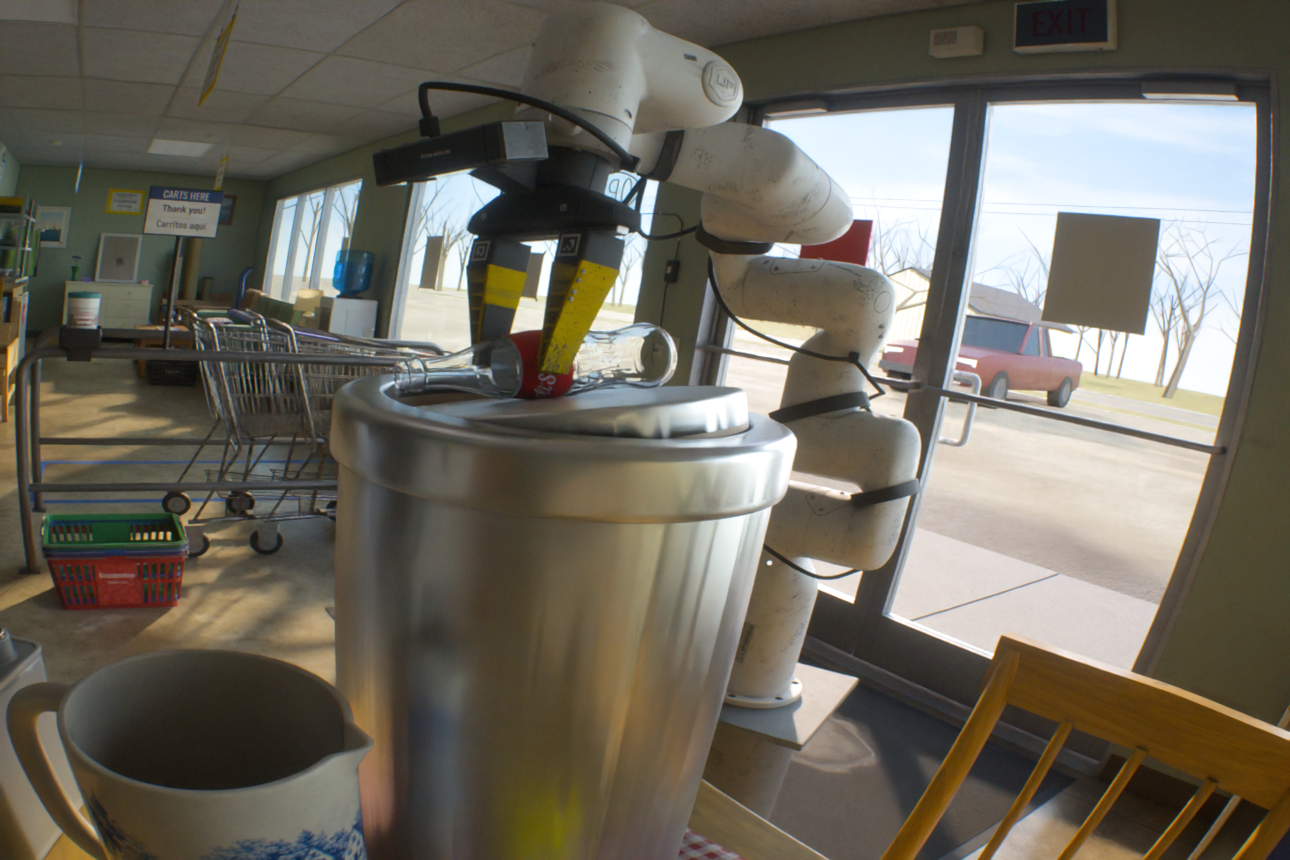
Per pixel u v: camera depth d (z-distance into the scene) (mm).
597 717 404
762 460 412
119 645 1829
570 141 465
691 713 445
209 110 4640
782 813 1563
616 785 423
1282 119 1382
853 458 840
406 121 5001
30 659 402
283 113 4790
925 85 2217
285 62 3446
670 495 379
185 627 2034
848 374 859
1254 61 1404
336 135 5641
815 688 976
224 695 403
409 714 408
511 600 381
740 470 400
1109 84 1788
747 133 665
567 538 376
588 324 484
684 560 402
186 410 5035
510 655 387
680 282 3051
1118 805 1573
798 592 898
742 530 429
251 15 2654
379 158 463
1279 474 1457
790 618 903
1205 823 1441
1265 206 1510
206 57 3280
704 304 2955
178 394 5570
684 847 545
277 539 2738
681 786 467
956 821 1537
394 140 5552
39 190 7417
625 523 375
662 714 426
